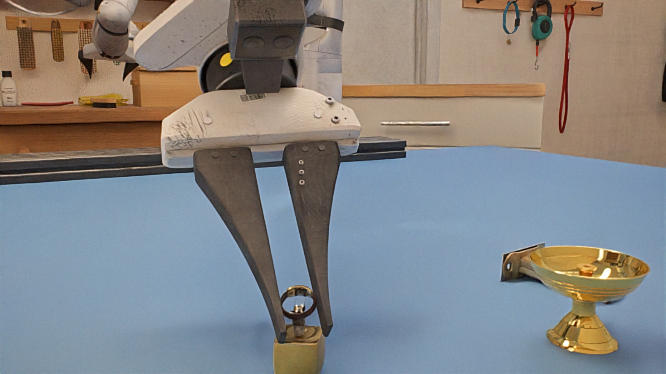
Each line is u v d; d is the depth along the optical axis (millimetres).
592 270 368
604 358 354
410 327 399
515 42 2955
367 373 336
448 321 409
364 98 1883
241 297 457
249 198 357
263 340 380
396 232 655
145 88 1871
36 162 999
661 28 3399
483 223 696
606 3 3183
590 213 747
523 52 2987
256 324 405
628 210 763
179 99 1922
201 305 441
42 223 708
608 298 348
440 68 2783
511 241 616
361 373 336
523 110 1784
